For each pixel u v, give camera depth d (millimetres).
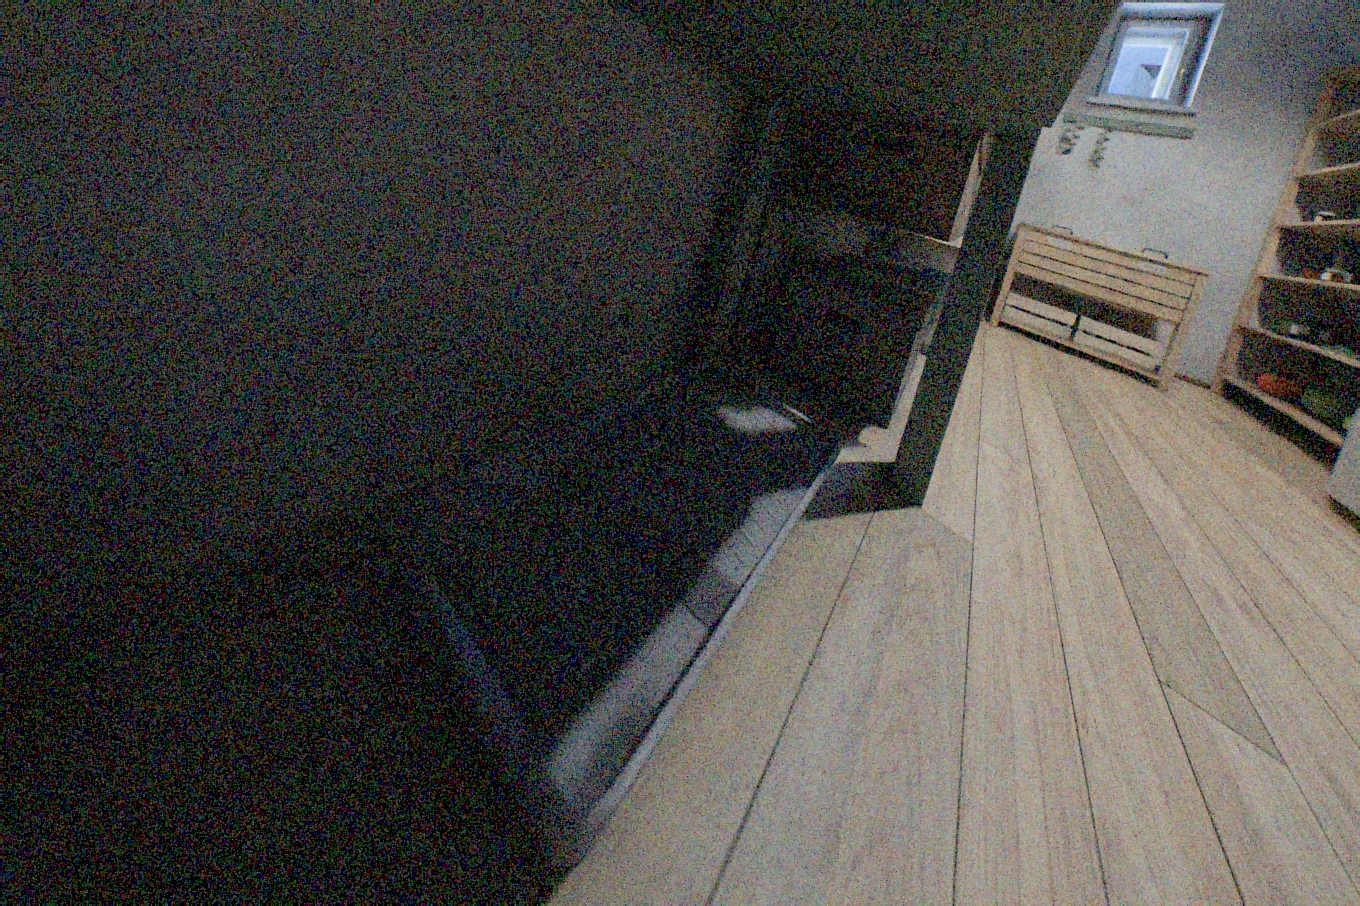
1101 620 530
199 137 234
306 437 309
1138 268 1836
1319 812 386
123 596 255
